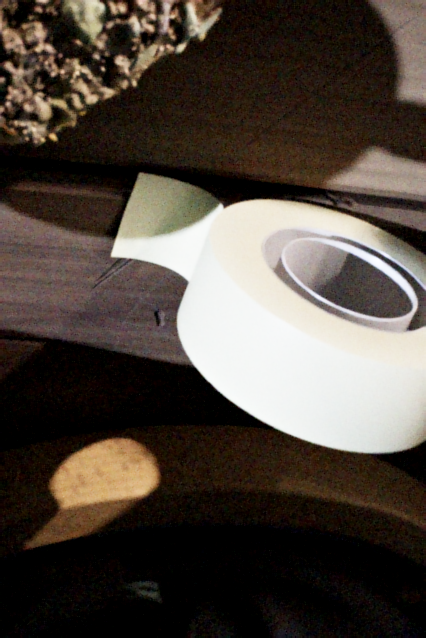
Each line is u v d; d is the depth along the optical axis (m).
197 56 0.212
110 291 0.238
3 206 0.221
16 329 0.238
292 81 0.219
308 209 0.234
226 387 0.203
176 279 0.240
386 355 0.194
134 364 0.250
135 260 0.235
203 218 0.228
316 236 0.228
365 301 0.229
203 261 0.209
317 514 0.256
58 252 0.230
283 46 0.215
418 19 0.217
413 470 0.290
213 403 0.262
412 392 0.197
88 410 0.255
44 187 0.221
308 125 0.226
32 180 0.221
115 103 0.214
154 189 0.226
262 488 0.248
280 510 0.252
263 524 0.258
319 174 0.233
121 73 0.196
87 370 0.248
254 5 0.208
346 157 0.232
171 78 0.213
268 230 0.220
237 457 0.254
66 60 0.193
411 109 0.229
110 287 0.237
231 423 0.266
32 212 0.223
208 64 0.213
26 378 0.246
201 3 0.194
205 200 0.226
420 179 0.239
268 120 0.223
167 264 0.235
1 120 0.196
